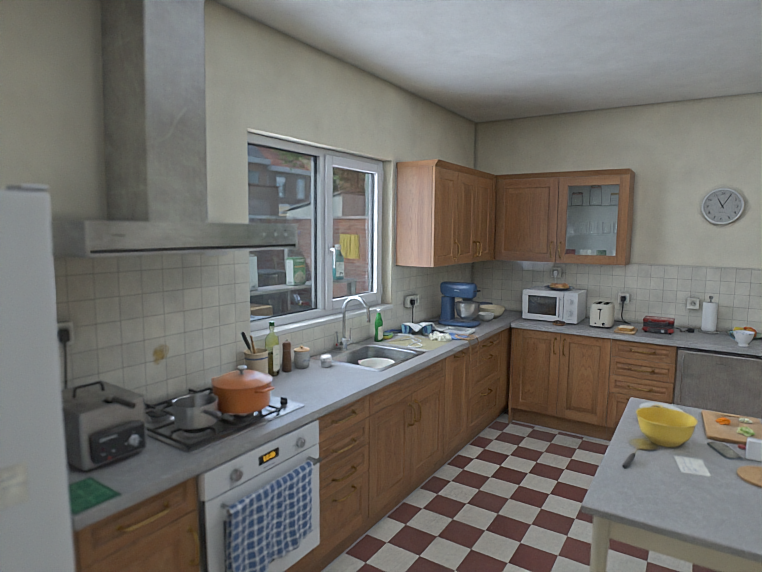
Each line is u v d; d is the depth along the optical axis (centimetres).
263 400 200.1
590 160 434.3
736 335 339.9
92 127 187.9
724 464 192.0
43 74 172.3
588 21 246.9
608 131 424.2
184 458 167.3
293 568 214.3
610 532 164.2
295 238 215.9
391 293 378.4
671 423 220.2
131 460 165.1
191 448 173.8
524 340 422.3
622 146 419.2
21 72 166.6
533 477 339.2
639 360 373.2
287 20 250.5
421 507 301.7
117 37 180.9
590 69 321.2
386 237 375.6
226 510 169.7
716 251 388.0
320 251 318.9
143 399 169.8
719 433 217.2
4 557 114.2
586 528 279.9
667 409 222.1
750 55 287.4
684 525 151.7
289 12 241.1
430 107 410.8
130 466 160.9
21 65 166.4
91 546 139.5
